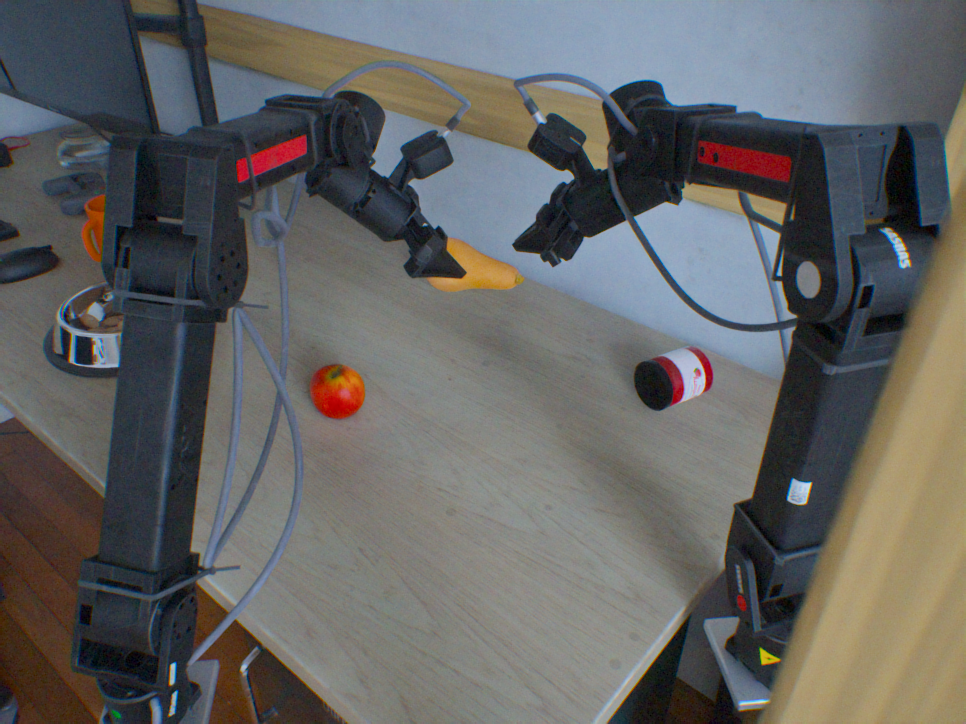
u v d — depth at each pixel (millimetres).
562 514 850
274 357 1090
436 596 759
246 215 1476
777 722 187
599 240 1208
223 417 980
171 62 1788
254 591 635
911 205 516
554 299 1232
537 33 1124
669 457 929
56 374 1051
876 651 159
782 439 581
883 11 836
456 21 1209
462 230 1398
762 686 672
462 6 1190
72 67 1324
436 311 1197
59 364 1055
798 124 565
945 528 138
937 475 135
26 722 1429
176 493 585
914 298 494
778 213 959
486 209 1337
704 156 631
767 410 1005
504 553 804
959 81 818
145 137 562
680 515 851
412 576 778
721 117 629
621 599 759
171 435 570
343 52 1340
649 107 750
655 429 971
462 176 1341
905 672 156
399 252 1359
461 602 753
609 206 786
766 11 911
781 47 917
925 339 127
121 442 576
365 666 696
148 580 570
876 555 149
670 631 740
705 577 782
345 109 767
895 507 142
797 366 552
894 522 144
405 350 1109
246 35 1495
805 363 542
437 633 724
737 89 971
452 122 853
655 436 960
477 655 706
